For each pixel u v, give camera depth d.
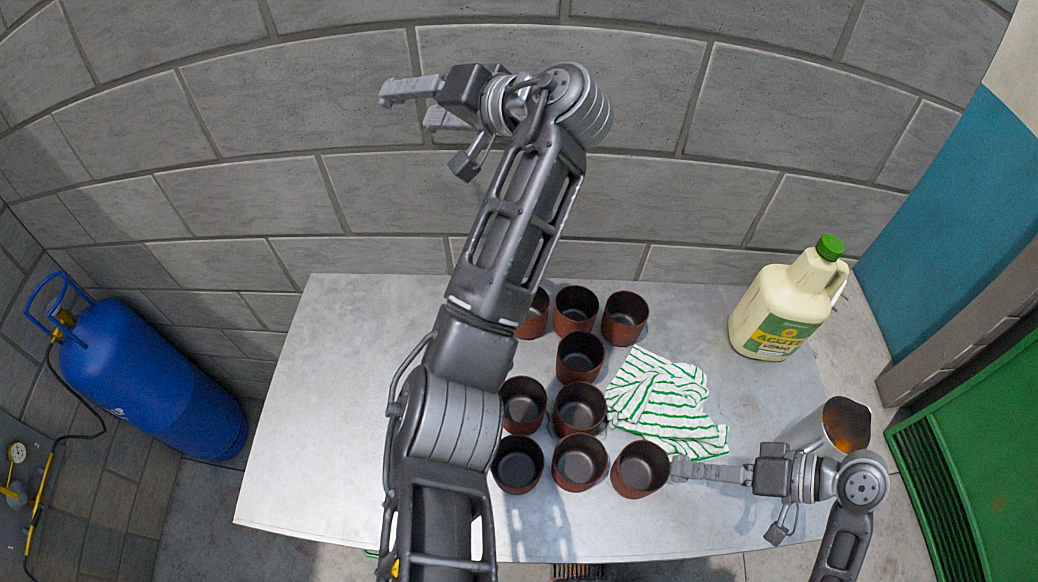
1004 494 0.856
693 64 0.496
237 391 1.579
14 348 0.709
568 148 0.341
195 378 1.226
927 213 1.483
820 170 0.611
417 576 0.248
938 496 1.183
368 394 0.735
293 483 0.634
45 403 0.814
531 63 0.514
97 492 0.979
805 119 0.538
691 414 0.638
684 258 0.823
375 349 0.789
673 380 0.710
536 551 0.587
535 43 0.490
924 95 0.455
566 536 0.600
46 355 0.720
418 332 0.812
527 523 0.612
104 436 1.051
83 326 0.830
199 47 0.460
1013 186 0.965
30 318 0.704
